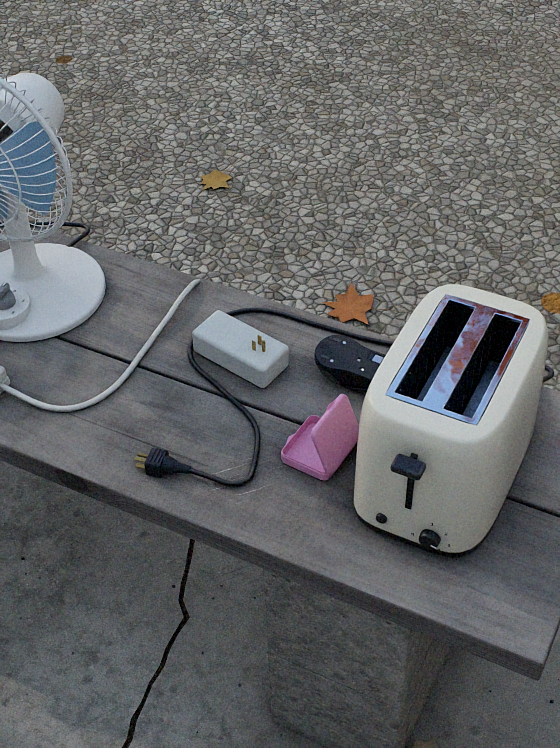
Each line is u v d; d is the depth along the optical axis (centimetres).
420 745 151.1
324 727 147.7
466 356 118.9
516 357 118.7
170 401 141.4
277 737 153.0
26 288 152.6
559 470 131.7
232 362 142.7
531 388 119.6
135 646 163.9
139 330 151.4
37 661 162.4
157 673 160.9
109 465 133.8
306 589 125.8
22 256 150.3
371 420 114.4
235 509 128.5
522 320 122.9
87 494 134.6
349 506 128.4
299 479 131.6
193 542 177.8
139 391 142.8
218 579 172.2
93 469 133.4
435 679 157.3
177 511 128.5
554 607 117.9
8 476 188.4
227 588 171.0
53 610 168.7
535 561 122.3
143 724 154.8
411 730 150.2
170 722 155.0
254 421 137.7
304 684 142.0
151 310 154.3
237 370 143.1
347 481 131.2
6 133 146.5
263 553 124.4
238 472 132.6
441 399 114.3
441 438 111.0
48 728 154.7
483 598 119.0
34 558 175.9
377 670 130.6
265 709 156.1
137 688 158.9
